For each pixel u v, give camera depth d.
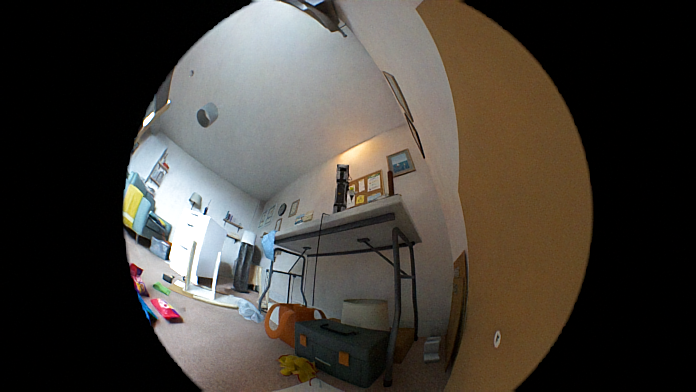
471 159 0.169
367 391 0.192
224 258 2.217
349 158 1.961
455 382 0.081
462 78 0.077
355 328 0.497
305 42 0.641
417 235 0.786
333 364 0.301
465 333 0.168
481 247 0.172
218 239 1.210
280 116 1.508
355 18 0.189
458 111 0.145
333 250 1.147
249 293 1.466
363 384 0.220
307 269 1.463
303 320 0.540
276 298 1.539
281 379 0.184
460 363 0.116
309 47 0.713
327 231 0.699
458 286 0.449
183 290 0.342
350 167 1.840
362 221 0.607
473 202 0.207
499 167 0.086
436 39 0.057
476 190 0.179
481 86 0.055
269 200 3.386
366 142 1.924
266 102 1.257
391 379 0.230
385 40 0.206
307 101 1.373
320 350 0.355
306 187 2.313
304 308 0.661
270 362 0.261
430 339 0.445
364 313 0.595
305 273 1.454
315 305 1.190
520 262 0.056
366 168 1.649
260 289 1.221
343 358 0.296
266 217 2.904
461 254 0.446
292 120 1.602
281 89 1.146
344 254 1.160
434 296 0.733
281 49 0.644
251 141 1.789
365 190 1.484
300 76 1.042
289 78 1.034
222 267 2.100
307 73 1.023
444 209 0.818
